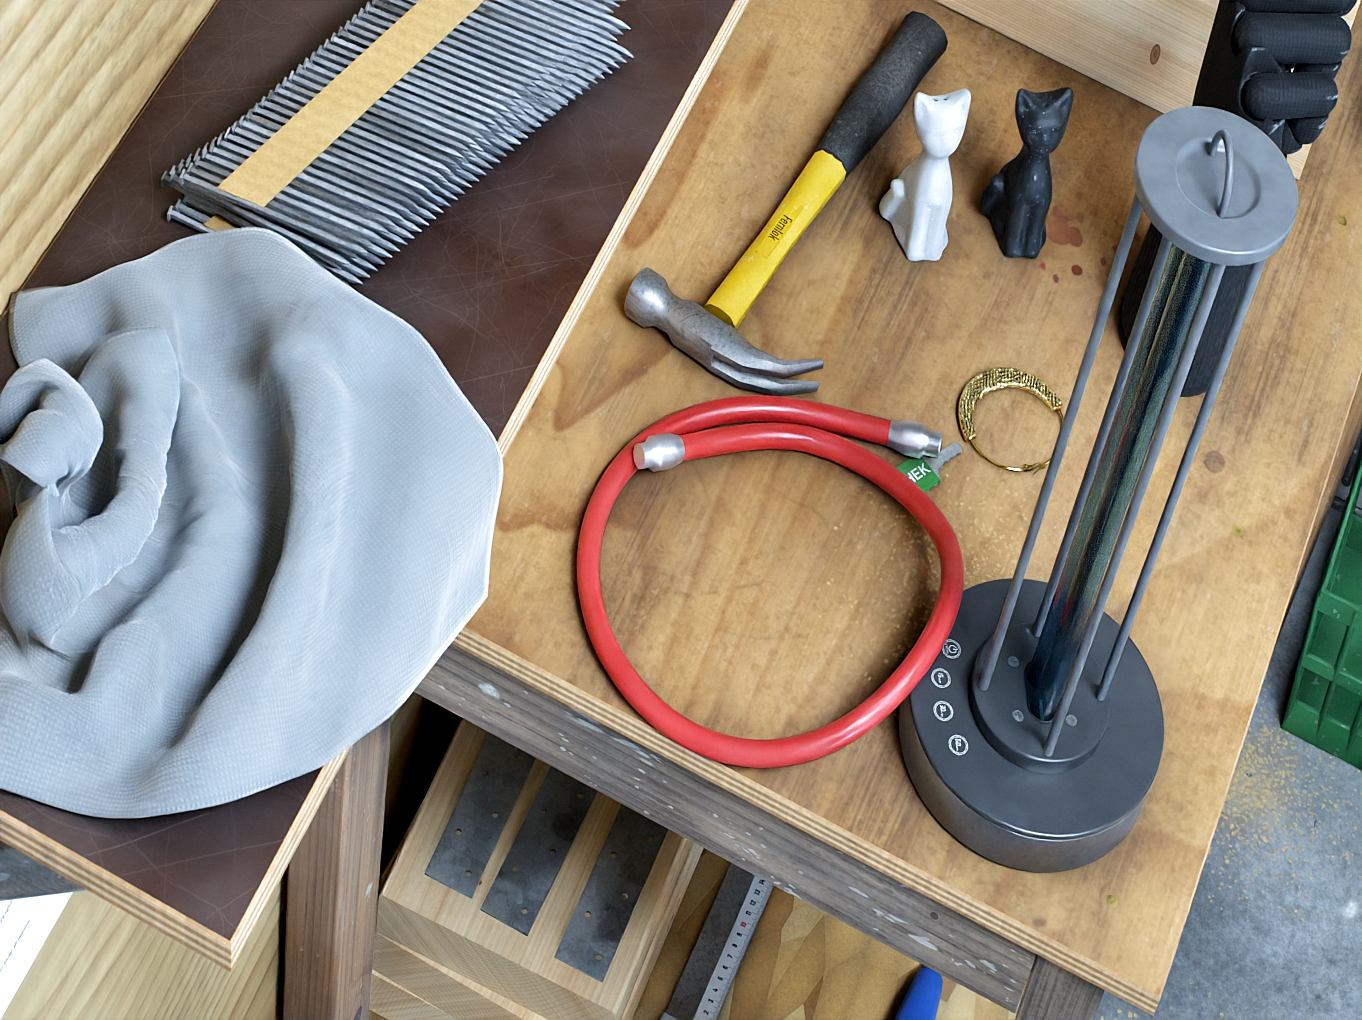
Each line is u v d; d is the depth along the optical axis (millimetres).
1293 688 2910
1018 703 1789
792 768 1799
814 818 1785
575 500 1883
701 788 1827
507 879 2262
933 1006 2391
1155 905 1782
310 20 1421
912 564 1893
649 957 2355
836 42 2133
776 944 2430
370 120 1359
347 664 1222
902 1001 2395
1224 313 1955
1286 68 1880
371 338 1296
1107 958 1758
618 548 1868
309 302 1285
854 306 2002
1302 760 2944
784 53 2120
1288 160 2117
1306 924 2841
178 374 1250
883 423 1928
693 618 1847
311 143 1345
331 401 1258
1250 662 1889
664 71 1436
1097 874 1789
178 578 1211
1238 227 1491
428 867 2258
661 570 1863
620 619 1839
